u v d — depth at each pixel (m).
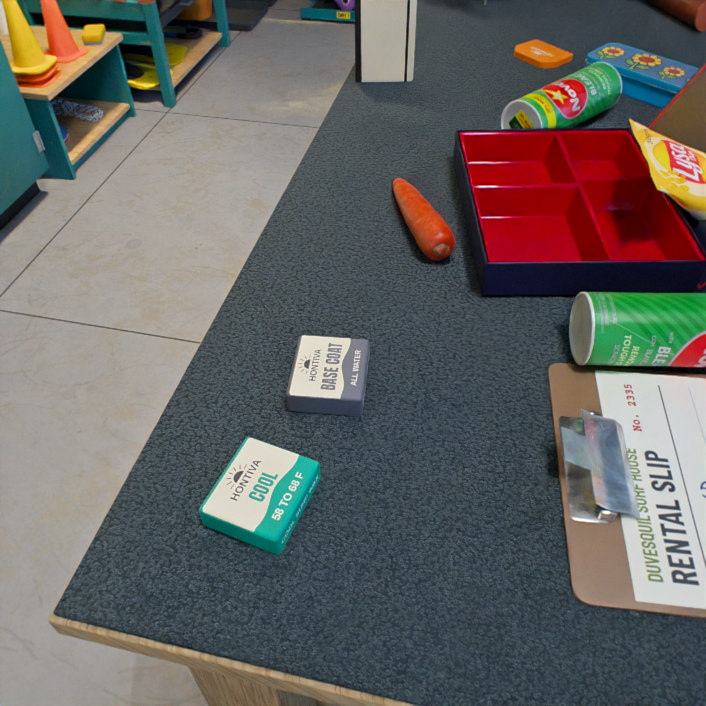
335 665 0.430
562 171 0.790
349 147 0.897
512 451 0.545
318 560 0.481
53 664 1.201
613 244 0.727
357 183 0.834
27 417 1.602
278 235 0.759
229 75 2.947
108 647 1.221
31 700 1.159
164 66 2.609
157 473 0.535
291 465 0.510
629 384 0.589
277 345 0.635
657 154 0.694
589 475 0.523
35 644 1.226
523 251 0.721
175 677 1.183
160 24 2.530
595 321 0.565
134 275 1.975
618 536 0.487
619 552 0.479
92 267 2.005
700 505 0.504
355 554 0.484
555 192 0.748
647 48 1.114
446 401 0.584
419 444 0.552
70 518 1.409
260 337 0.643
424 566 0.477
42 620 1.257
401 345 0.633
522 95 0.998
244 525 0.475
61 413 1.610
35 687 1.174
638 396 0.579
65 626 0.458
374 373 0.608
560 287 0.666
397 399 0.586
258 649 0.438
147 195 2.278
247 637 0.443
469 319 0.657
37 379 1.689
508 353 0.623
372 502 0.514
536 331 0.643
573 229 0.738
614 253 0.716
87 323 1.832
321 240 0.751
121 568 0.479
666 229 0.713
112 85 2.598
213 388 0.598
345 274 0.708
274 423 0.569
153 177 2.359
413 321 0.656
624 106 0.969
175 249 2.062
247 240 2.089
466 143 0.837
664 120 0.802
